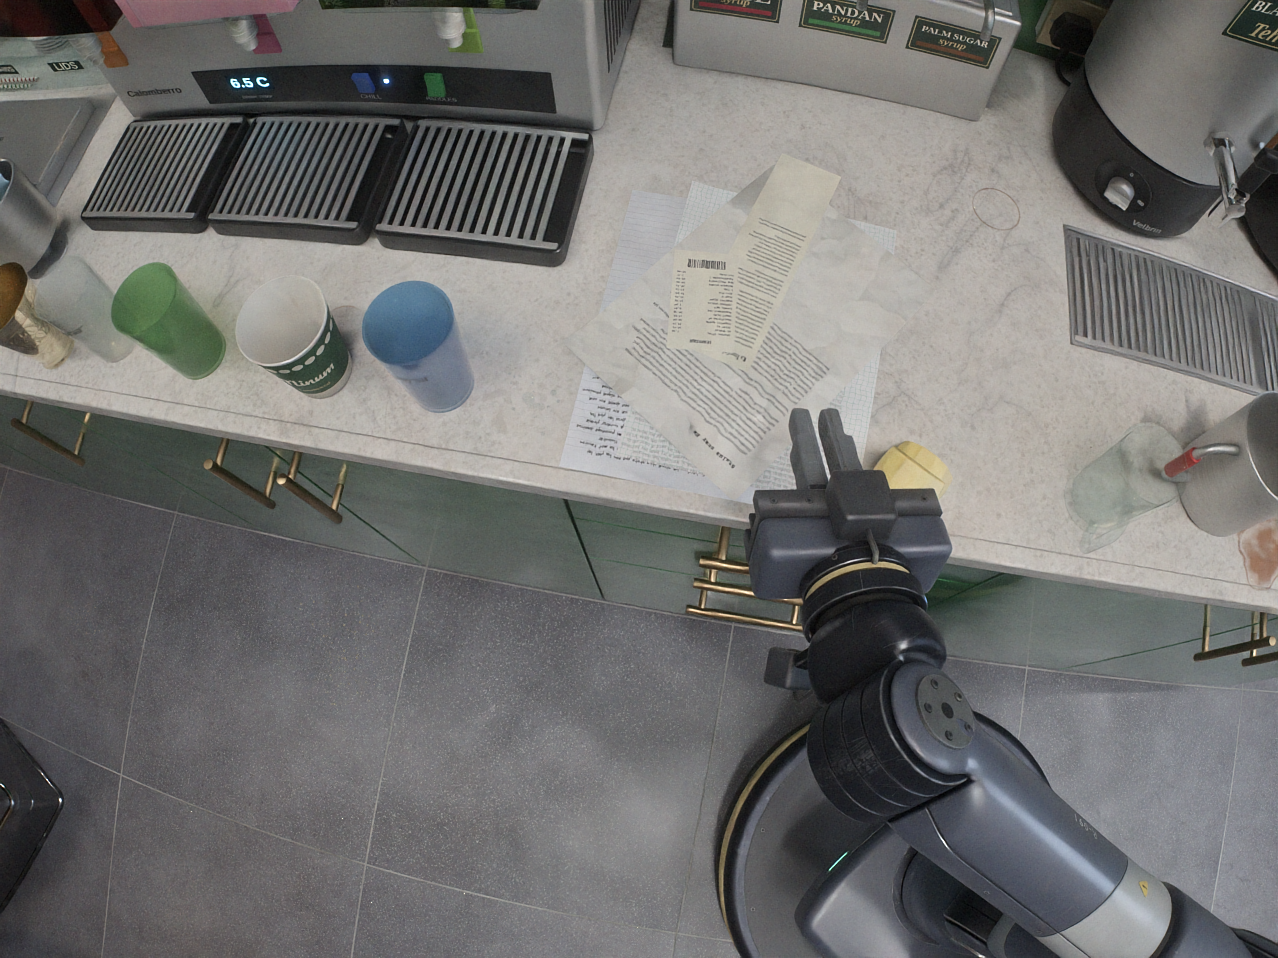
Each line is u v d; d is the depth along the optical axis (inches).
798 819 47.50
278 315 27.14
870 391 28.80
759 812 47.71
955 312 29.78
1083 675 59.19
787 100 32.76
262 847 56.05
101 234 31.72
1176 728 57.52
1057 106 33.04
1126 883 14.40
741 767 57.96
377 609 61.51
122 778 57.25
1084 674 59.21
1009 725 58.30
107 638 60.69
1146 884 14.65
